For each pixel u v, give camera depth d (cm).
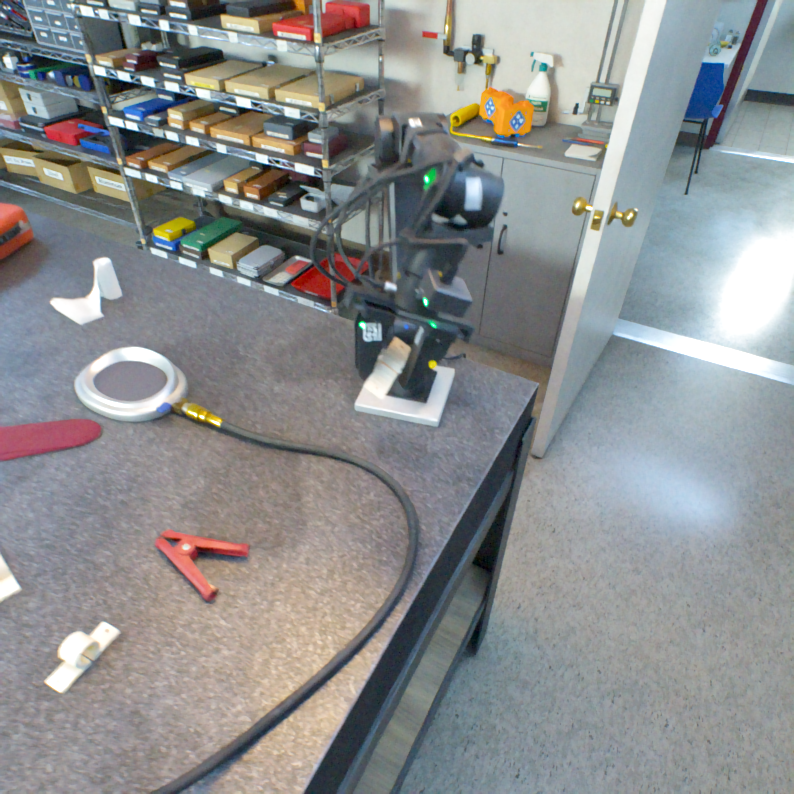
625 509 209.4
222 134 252.2
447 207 58.8
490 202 59.2
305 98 222.6
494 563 136.5
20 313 121.9
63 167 345.8
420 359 67.1
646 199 219.6
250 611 73.6
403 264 62.6
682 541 199.9
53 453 93.0
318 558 79.5
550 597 182.8
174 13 231.5
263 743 62.7
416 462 93.1
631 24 220.3
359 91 241.9
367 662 69.2
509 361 273.2
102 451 93.5
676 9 142.9
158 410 96.4
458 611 141.8
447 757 149.2
